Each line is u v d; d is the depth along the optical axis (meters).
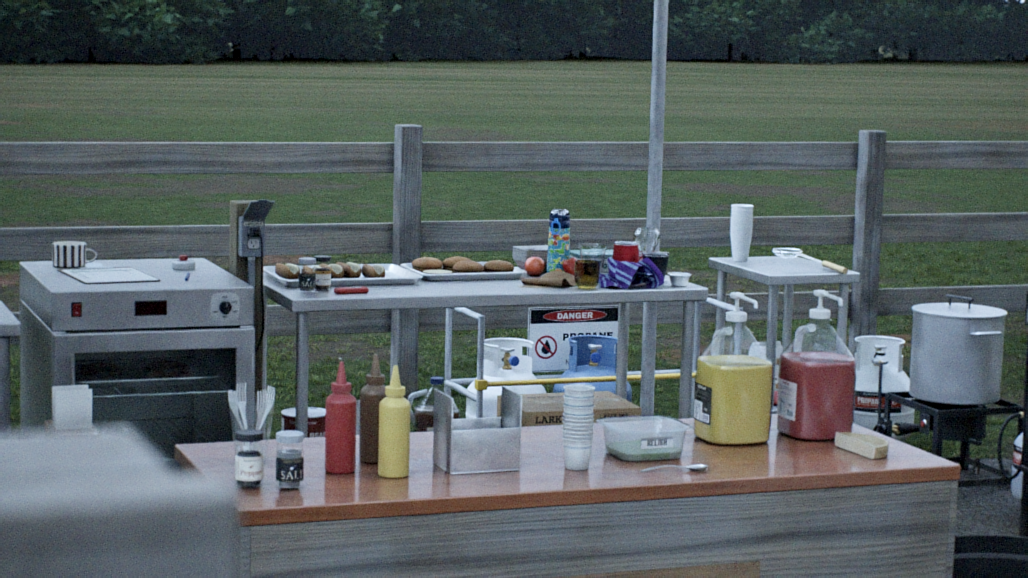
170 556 0.383
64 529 0.375
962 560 4.917
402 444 4.031
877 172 10.108
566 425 4.139
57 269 6.346
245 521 3.768
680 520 4.082
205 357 6.545
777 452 4.362
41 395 6.122
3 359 5.918
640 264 6.703
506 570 3.966
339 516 3.830
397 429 4.023
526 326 9.686
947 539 4.307
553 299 6.500
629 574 4.058
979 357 7.829
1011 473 8.242
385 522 3.866
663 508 4.065
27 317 6.358
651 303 7.323
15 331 5.892
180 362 6.420
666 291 6.633
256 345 6.456
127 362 6.426
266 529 3.786
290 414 6.756
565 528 3.997
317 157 9.222
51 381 5.930
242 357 6.081
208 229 9.096
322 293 6.341
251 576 3.789
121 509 0.379
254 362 6.095
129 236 8.979
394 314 9.396
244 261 6.405
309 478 4.019
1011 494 7.885
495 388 7.987
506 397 4.185
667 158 9.818
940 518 4.293
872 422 8.457
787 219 10.086
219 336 6.048
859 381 8.490
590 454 4.295
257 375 6.470
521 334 11.261
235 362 6.086
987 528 7.360
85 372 6.246
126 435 0.432
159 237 9.025
